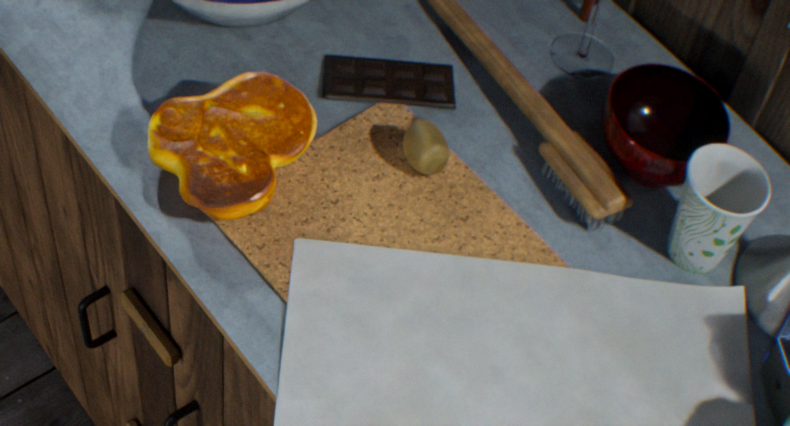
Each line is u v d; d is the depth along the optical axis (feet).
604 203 3.440
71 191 4.525
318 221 3.617
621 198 3.439
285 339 3.424
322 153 3.746
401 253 3.536
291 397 3.335
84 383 6.328
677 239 3.409
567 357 3.336
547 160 3.594
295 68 3.949
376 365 3.358
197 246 3.614
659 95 3.662
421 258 3.523
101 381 5.857
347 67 3.900
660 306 3.410
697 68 3.877
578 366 3.321
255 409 3.845
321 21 4.053
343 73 3.900
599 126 3.766
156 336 4.297
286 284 3.513
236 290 3.528
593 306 3.409
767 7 3.406
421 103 3.813
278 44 4.008
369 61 3.920
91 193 4.287
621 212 3.538
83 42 4.064
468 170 3.684
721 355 3.316
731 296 3.390
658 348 3.335
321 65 3.950
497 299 3.441
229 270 3.564
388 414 3.280
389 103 3.835
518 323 3.396
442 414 3.269
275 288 3.510
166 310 4.194
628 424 3.221
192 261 3.588
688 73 3.548
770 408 3.213
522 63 3.917
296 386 3.349
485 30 4.000
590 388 3.285
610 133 3.495
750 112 3.711
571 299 3.424
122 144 3.826
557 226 3.578
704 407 3.230
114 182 3.752
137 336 4.744
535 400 3.278
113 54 4.026
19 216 5.617
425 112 3.827
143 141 3.827
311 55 3.975
